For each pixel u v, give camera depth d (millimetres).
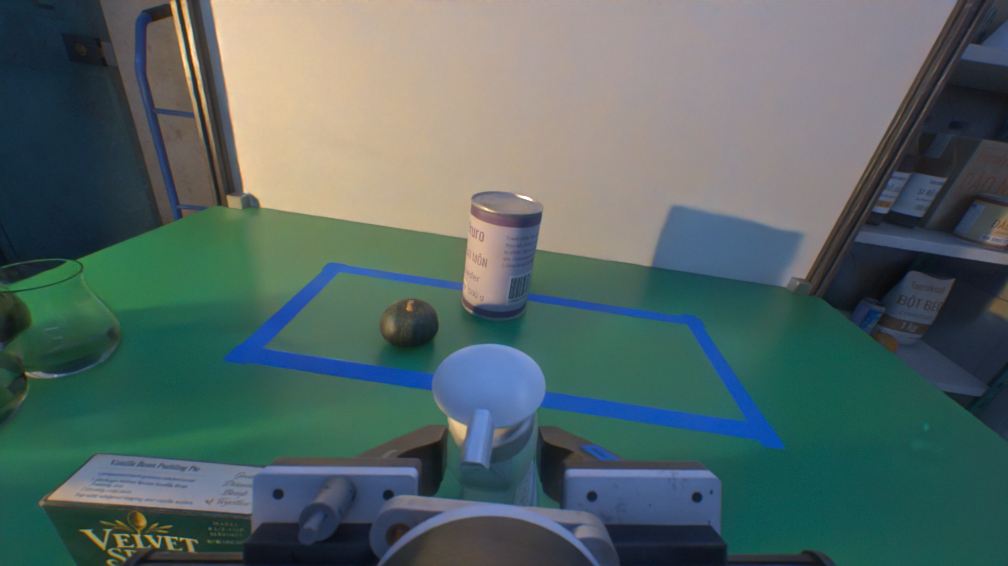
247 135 773
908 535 360
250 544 96
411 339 472
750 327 666
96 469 226
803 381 549
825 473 410
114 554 224
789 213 774
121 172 1531
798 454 428
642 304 686
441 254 755
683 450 411
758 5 628
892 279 1479
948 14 618
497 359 143
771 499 373
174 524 215
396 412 404
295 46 697
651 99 699
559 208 799
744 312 713
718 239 808
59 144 1497
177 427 355
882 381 576
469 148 757
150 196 1532
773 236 797
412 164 778
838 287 1508
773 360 586
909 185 1036
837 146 714
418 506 89
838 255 780
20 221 1661
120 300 502
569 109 715
